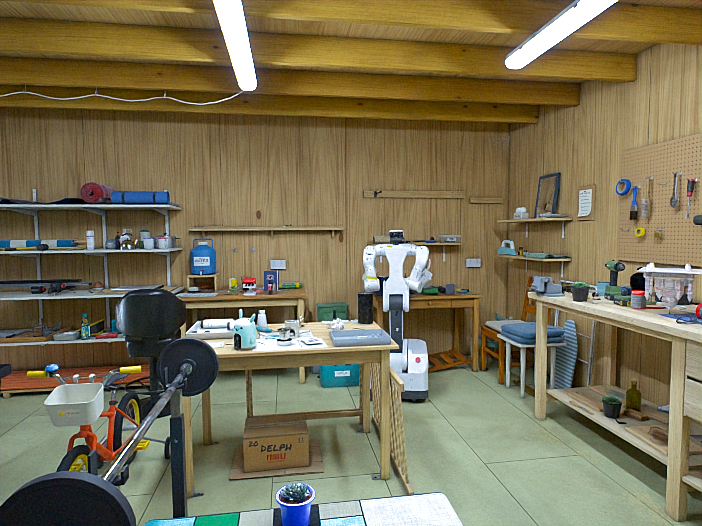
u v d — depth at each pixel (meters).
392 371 2.376
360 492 2.312
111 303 4.285
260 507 2.192
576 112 3.690
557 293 3.012
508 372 3.822
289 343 2.374
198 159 4.321
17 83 3.033
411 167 4.645
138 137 4.227
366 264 3.797
